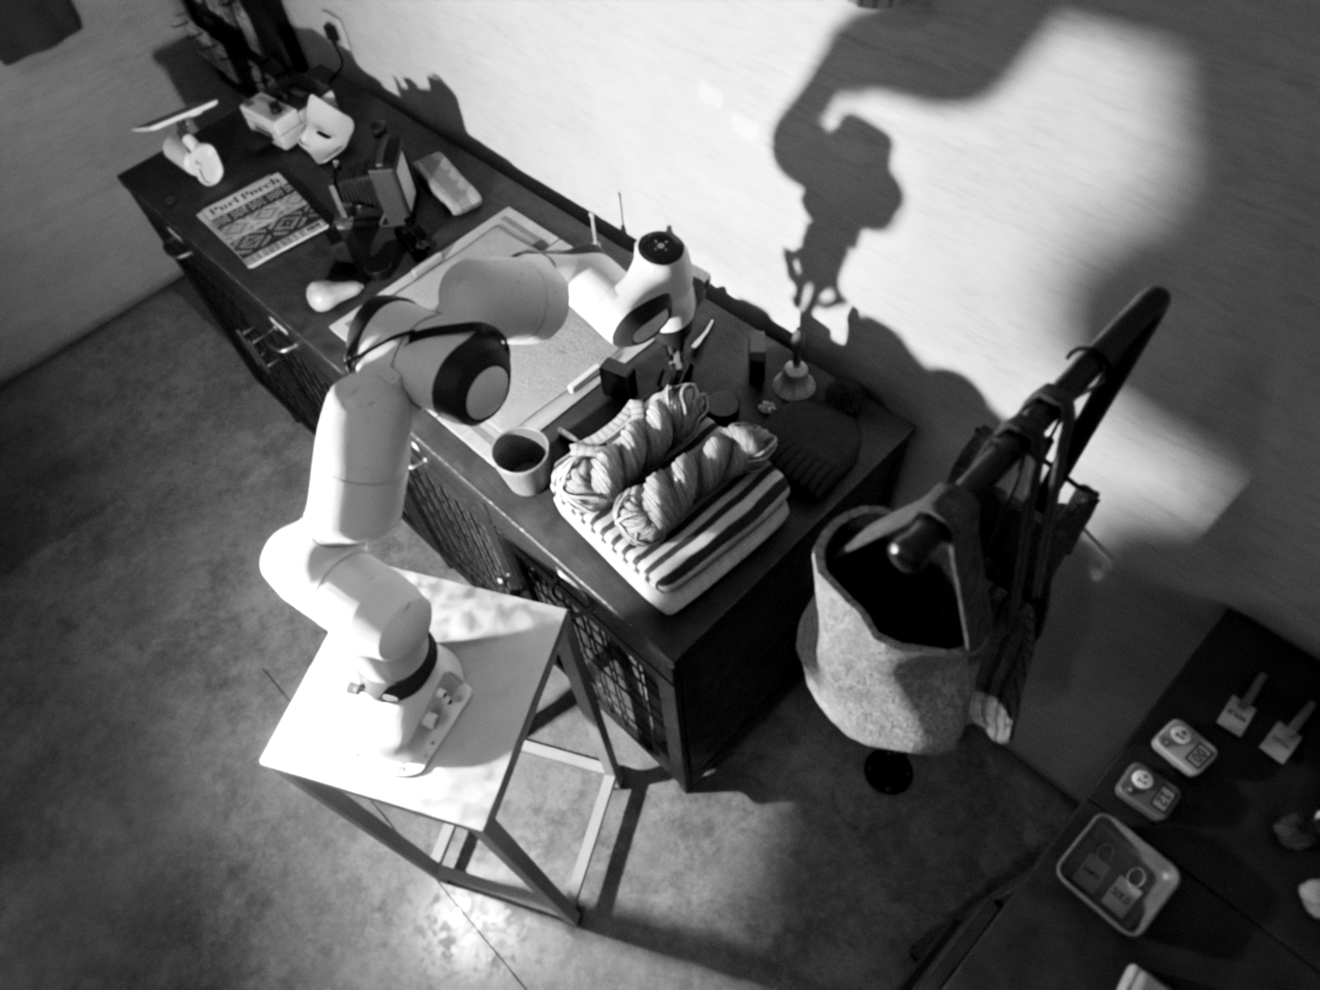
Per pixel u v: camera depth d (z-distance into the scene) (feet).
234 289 7.049
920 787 7.482
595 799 7.670
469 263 3.434
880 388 5.661
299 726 4.620
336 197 6.721
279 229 6.911
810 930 6.965
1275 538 4.231
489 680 4.666
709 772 7.709
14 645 9.040
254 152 7.576
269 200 7.125
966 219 4.329
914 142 4.258
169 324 11.476
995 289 4.479
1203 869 4.017
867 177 4.610
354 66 8.183
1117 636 5.554
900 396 5.569
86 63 9.760
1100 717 6.268
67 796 8.111
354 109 7.797
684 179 5.727
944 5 3.706
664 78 5.243
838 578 3.367
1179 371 4.022
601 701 7.226
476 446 5.584
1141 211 3.667
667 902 7.169
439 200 6.993
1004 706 3.680
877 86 4.204
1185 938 3.875
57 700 8.655
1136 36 3.252
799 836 7.355
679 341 4.889
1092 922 3.941
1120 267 3.900
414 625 3.573
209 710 8.452
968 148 4.065
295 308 6.457
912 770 7.565
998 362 4.785
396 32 7.205
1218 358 3.843
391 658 3.607
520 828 7.592
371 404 3.221
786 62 4.505
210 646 8.831
